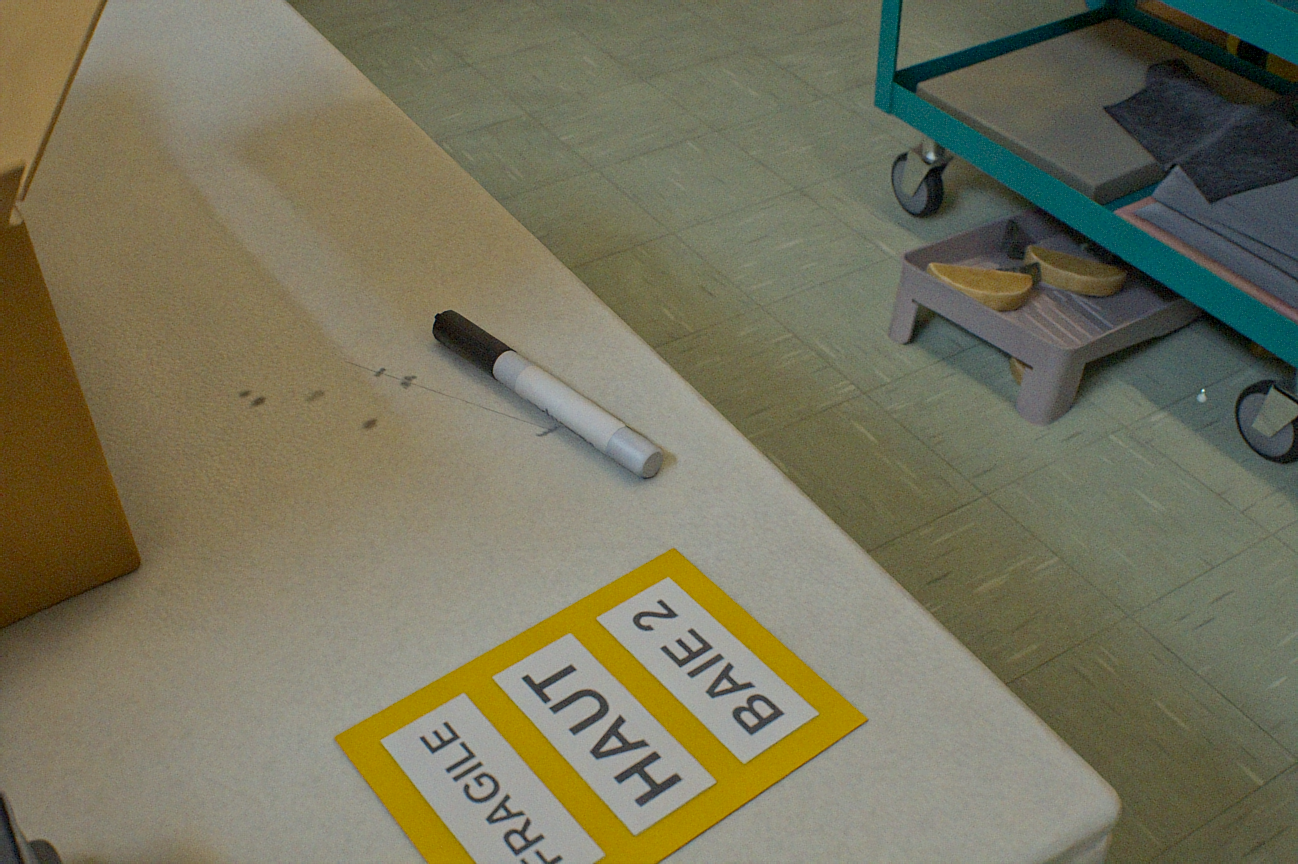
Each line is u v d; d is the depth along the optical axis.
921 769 0.481
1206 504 1.653
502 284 0.711
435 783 0.479
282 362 0.666
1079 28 2.184
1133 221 1.746
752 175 2.255
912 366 1.867
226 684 0.517
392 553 0.567
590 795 0.475
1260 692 1.437
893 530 1.633
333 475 0.604
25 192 0.459
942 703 0.503
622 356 0.663
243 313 0.698
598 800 0.474
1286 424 1.647
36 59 0.466
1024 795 0.472
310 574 0.559
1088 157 1.837
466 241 0.743
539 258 0.729
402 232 0.751
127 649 0.531
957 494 1.677
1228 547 1.598
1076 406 1.796
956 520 1.643
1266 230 1.638
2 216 0.431
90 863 0.459
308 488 0.598
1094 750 1.389
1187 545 1.602
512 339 0.676
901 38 2.630
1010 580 1.568
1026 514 1.648
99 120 0.860
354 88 0.882
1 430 0.496
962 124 1.903
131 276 0.726
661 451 0.596
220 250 0.743
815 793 0.475
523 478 0.600
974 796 0.472
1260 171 1.700
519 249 0.736
